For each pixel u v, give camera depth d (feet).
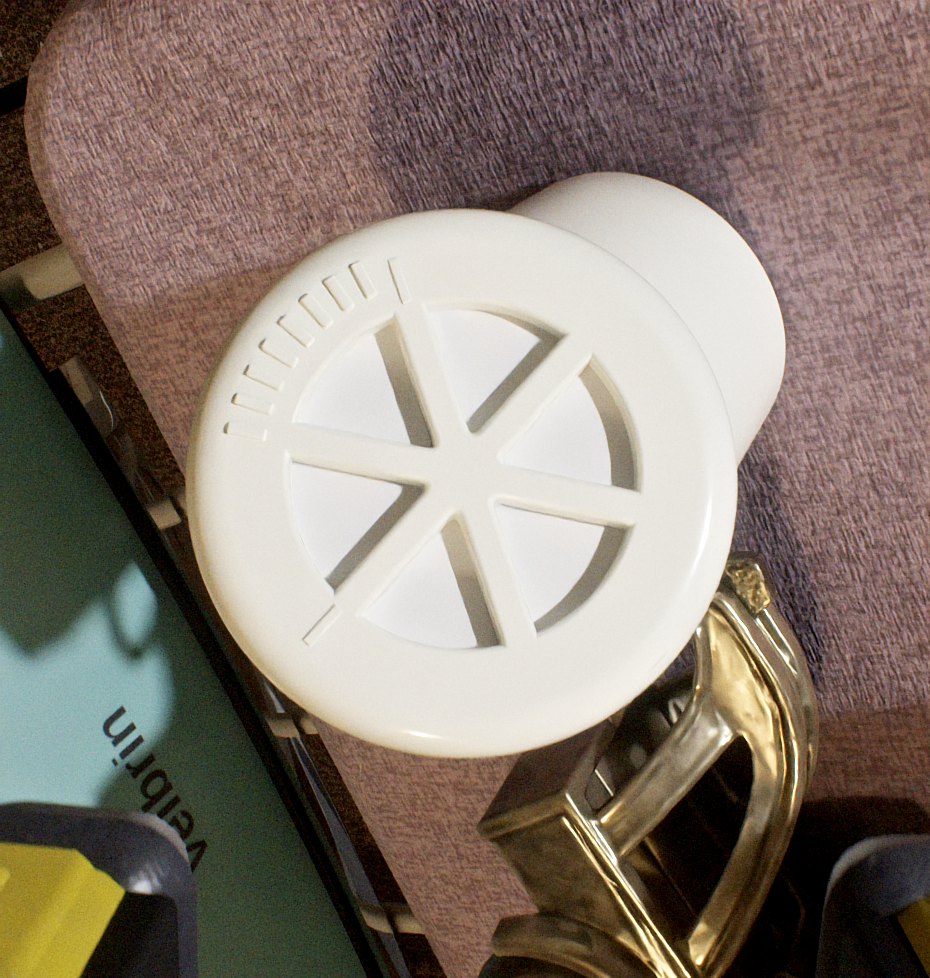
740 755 0.829
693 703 0.716
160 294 0.868
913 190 0.636
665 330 0.556
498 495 0.546
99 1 0.801
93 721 0.995
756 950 0.826
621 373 0.552
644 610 0.542
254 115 0.777
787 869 0.835
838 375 0.693
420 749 0.541
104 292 0.889
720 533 0.550
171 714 1.033
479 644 0.549
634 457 0.555
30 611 0.972
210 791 1.051
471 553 0.546
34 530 0.979
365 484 0.554
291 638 0.536
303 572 0.539
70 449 1.005
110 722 1.002
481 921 1.003
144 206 0.842
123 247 0.864
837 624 0.758
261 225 0.809
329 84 0.746
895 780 0.788
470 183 0.736
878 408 0.691
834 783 0.808
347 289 0.552
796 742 0.714
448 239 0.555
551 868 0.738
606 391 0.562
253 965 1.075
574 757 0.744
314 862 1.121
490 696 0.537
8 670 0.959
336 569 0.550
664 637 0.543
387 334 0.561
